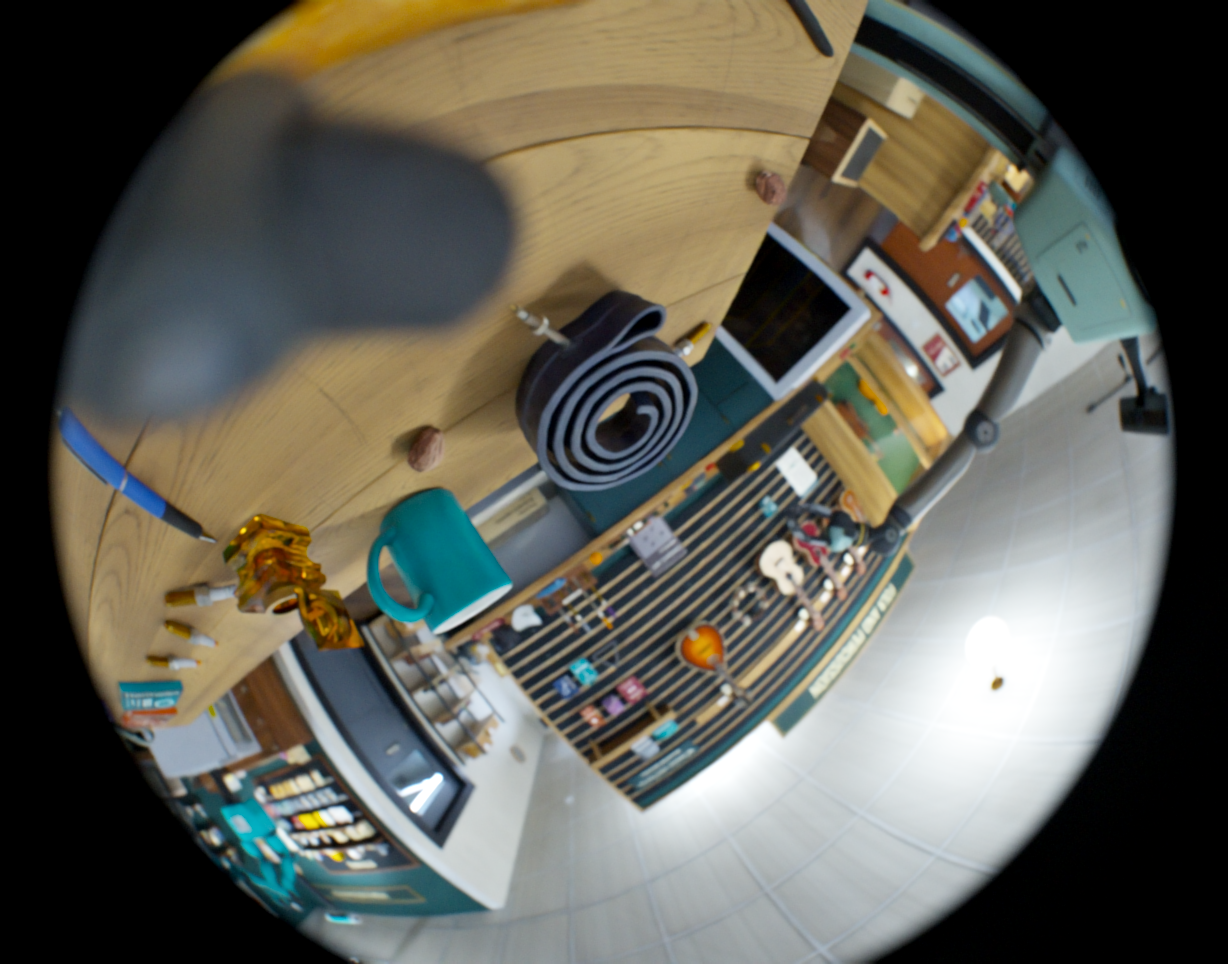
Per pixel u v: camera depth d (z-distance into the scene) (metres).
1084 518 0.646
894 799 0.720
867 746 1.223
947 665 1.216
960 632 1.318
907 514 0.588
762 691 1.653
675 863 1.156
